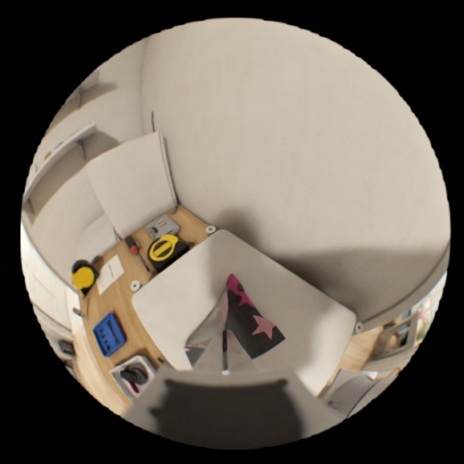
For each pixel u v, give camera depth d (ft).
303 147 0.546
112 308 0.792
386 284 0.460
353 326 0.523
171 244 1.230
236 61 0.330
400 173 0.213
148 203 1.533
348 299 0.781
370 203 0.428
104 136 1.137
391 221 0.355
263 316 0.679
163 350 0.494
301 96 0.357
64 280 1.138
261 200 0.957
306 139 0.507
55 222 0.822
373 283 0.554
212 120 0.786
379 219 0.415
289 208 0.829
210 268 0.908
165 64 0.454
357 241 0.574
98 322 0.630
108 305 0.799
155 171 1.388
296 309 0.692
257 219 1.095
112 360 0.414
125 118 1.250
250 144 0.742
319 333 0.558
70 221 1.204
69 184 0.936
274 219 0.970
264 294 0.777
